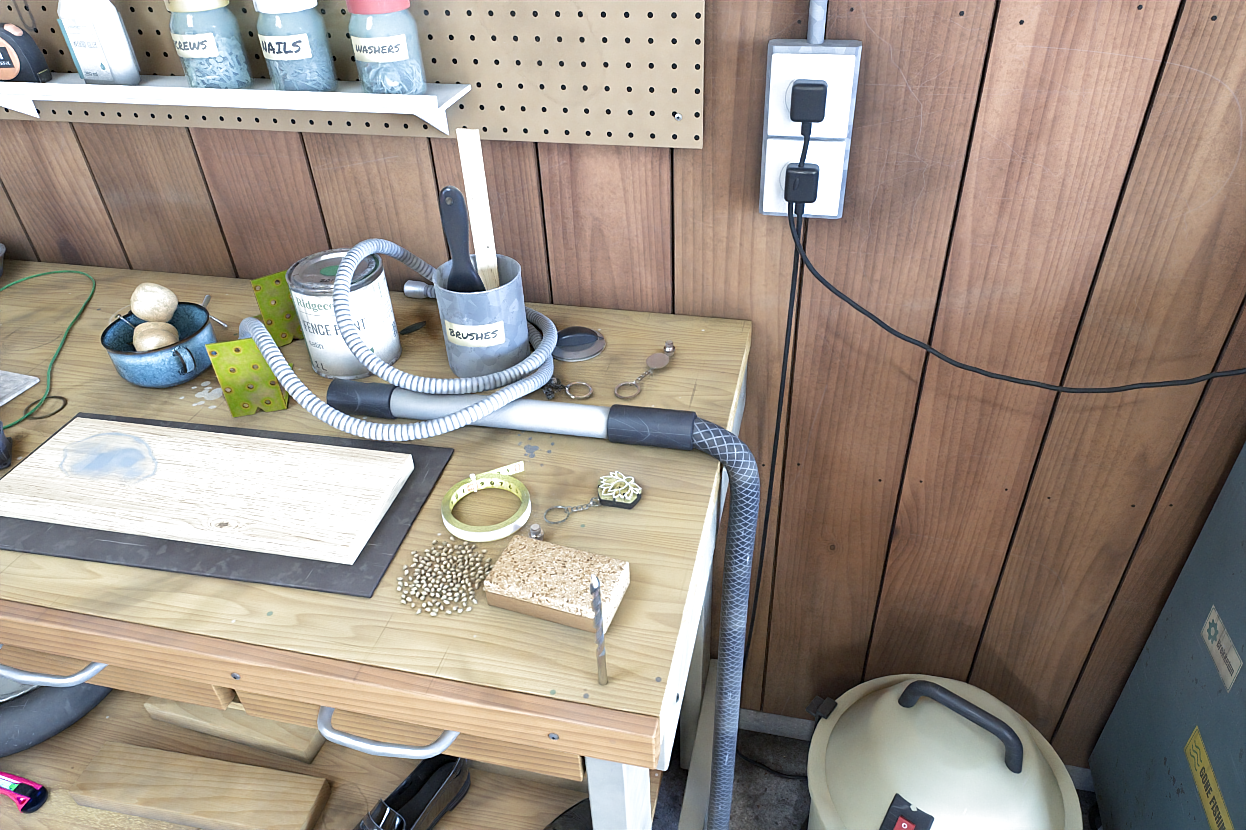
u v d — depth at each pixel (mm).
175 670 736
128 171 1204
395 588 761
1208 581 1089
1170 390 1045
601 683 669
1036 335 1042
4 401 1018
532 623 723
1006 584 1284
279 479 853
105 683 884
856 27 888
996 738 1088
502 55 962
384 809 1196
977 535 1242
